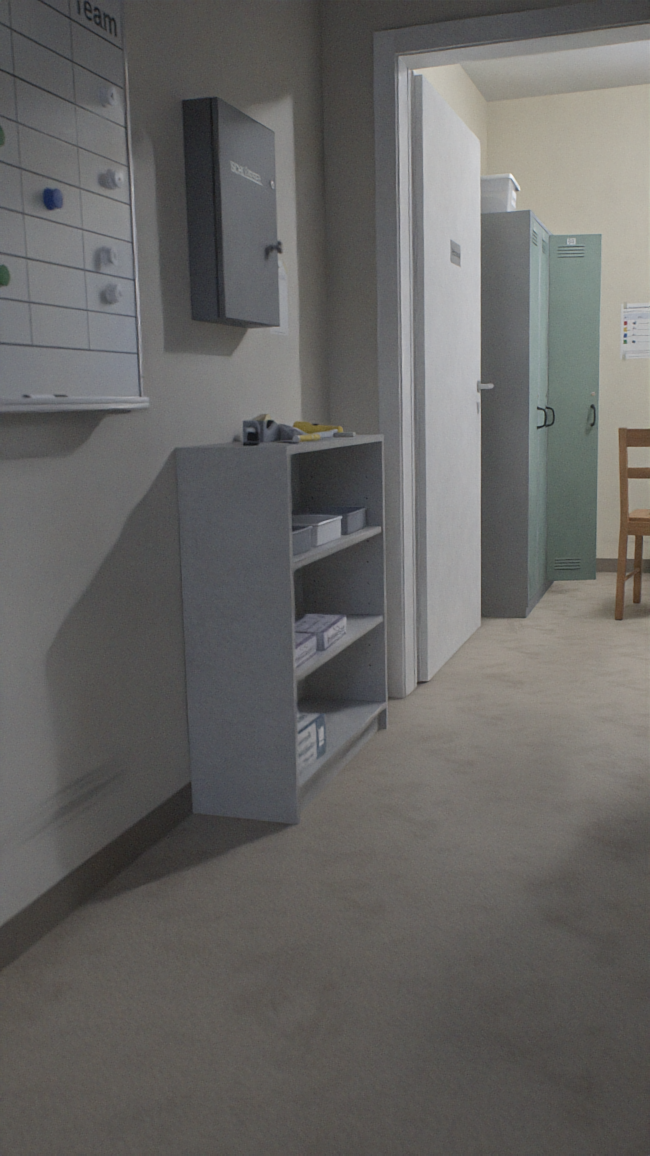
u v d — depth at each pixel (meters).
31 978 1.899
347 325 3.508
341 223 3.460
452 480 4.105
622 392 5.980
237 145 2.582
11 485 1.920
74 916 2.128
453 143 3.948
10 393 1.879
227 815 2.626
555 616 4.942
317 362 3.441
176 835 2.518
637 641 4.398
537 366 4.956
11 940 1.952
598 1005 1.772
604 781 2.805
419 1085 1.576
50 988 1.865
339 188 3.444
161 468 2.457
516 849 2.394
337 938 2.015
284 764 2.553
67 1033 1.729
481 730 3.263
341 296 3.499
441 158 3.775
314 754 2.738
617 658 4.120
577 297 5.254
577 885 2.210
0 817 1.918
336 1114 1.516
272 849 2.426
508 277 4.695
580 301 5.257
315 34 3.333
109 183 2.162
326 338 3.517
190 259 2.552
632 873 2.260
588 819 2.555
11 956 1.953
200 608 2.558
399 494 3.529
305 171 3.285
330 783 2.839
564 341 5.286
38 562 2.006
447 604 4.087
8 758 1.936
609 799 2.679
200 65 2.584
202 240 2.534
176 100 2.473
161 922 2.094
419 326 3.625
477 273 4.443
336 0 3.352
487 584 4.946
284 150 3.116
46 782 2.053
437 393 3.825
